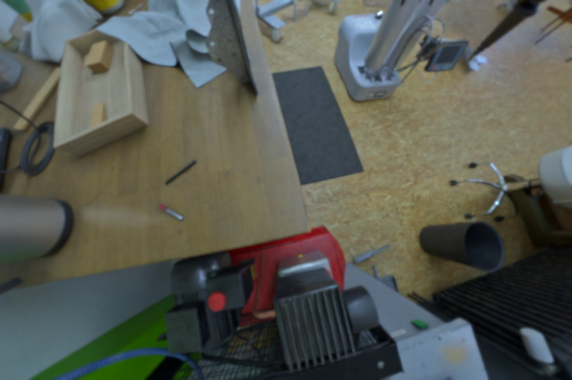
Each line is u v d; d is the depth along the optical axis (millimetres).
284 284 331
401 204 1105
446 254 829
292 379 239
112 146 238
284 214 209
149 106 256
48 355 310
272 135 237
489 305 621
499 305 608
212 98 256
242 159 228
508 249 1011
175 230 205
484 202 1099
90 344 377
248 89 259
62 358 330
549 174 654
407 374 282
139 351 264
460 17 1663
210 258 383
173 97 259
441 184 1138
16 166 232
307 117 1274
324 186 1142
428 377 280
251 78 249
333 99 1318
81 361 311
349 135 1233
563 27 1664
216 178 222
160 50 288
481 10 1713
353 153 1195
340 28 1165
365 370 240
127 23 263
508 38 1581
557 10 1680
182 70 275
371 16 1101
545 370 379
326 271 348
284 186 218
